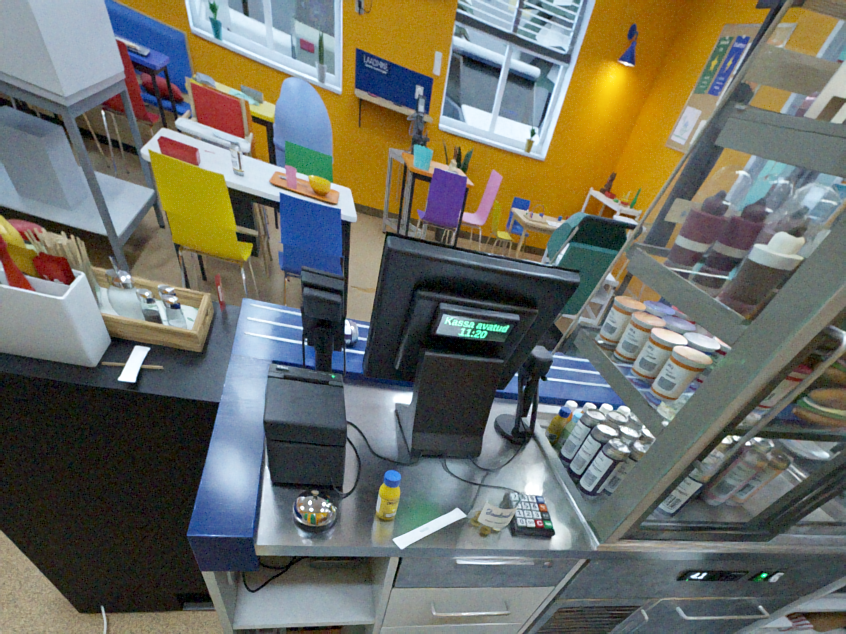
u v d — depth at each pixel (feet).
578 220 9.128
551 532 2.733
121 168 14.292
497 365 2.754
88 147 14.630
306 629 3.598
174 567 4.311
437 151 17.455
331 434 2.288
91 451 3.133
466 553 2.561
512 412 3.786
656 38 16.533
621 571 3.118
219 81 15.490
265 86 15.669
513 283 2.405
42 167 9.046
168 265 10.882
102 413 2.916
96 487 3.390
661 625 4.127
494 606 3.229
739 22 14.312
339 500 2.551
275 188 8.552
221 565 2.287
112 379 2.844
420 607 3.057
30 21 7.357
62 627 4.609
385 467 2.865
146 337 3.176
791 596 4.011
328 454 2.393
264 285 11.554
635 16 16.068
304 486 2.564
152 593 4.607
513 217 17.332
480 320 2.466
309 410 2.300
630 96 17.421
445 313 2.387
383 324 2.571
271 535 2.257
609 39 16.289
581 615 3.773
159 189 7.417
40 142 8.811
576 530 2.867
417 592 2.875
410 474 2.875
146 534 3.878
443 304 2.367
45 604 4.733
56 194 9.331
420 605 3.032
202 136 9.318
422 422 2.895
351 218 8.696
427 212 13.706
